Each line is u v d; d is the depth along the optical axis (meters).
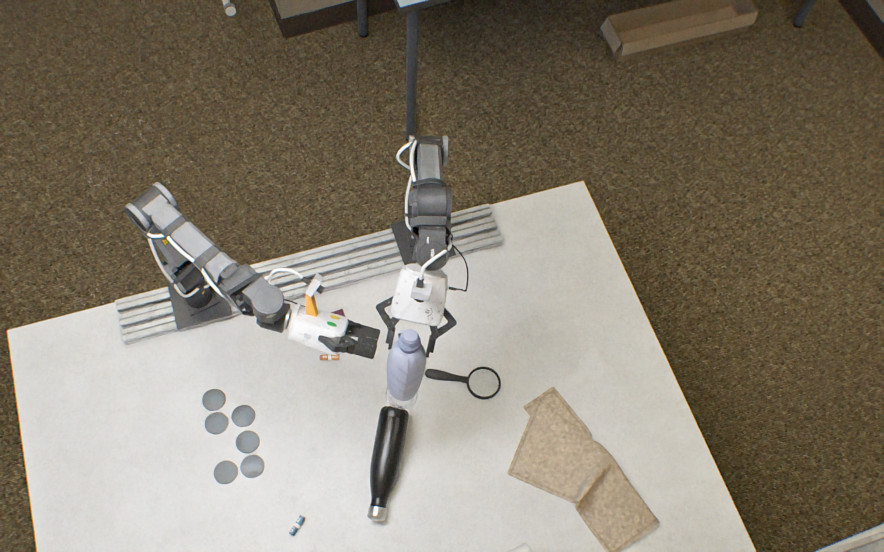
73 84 3.191
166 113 3.149
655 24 3.389
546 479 1.887
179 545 1.810
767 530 2.582
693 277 2.931
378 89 3.222
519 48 3.324
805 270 2.955
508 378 1.987
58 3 3.350
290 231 2.959
